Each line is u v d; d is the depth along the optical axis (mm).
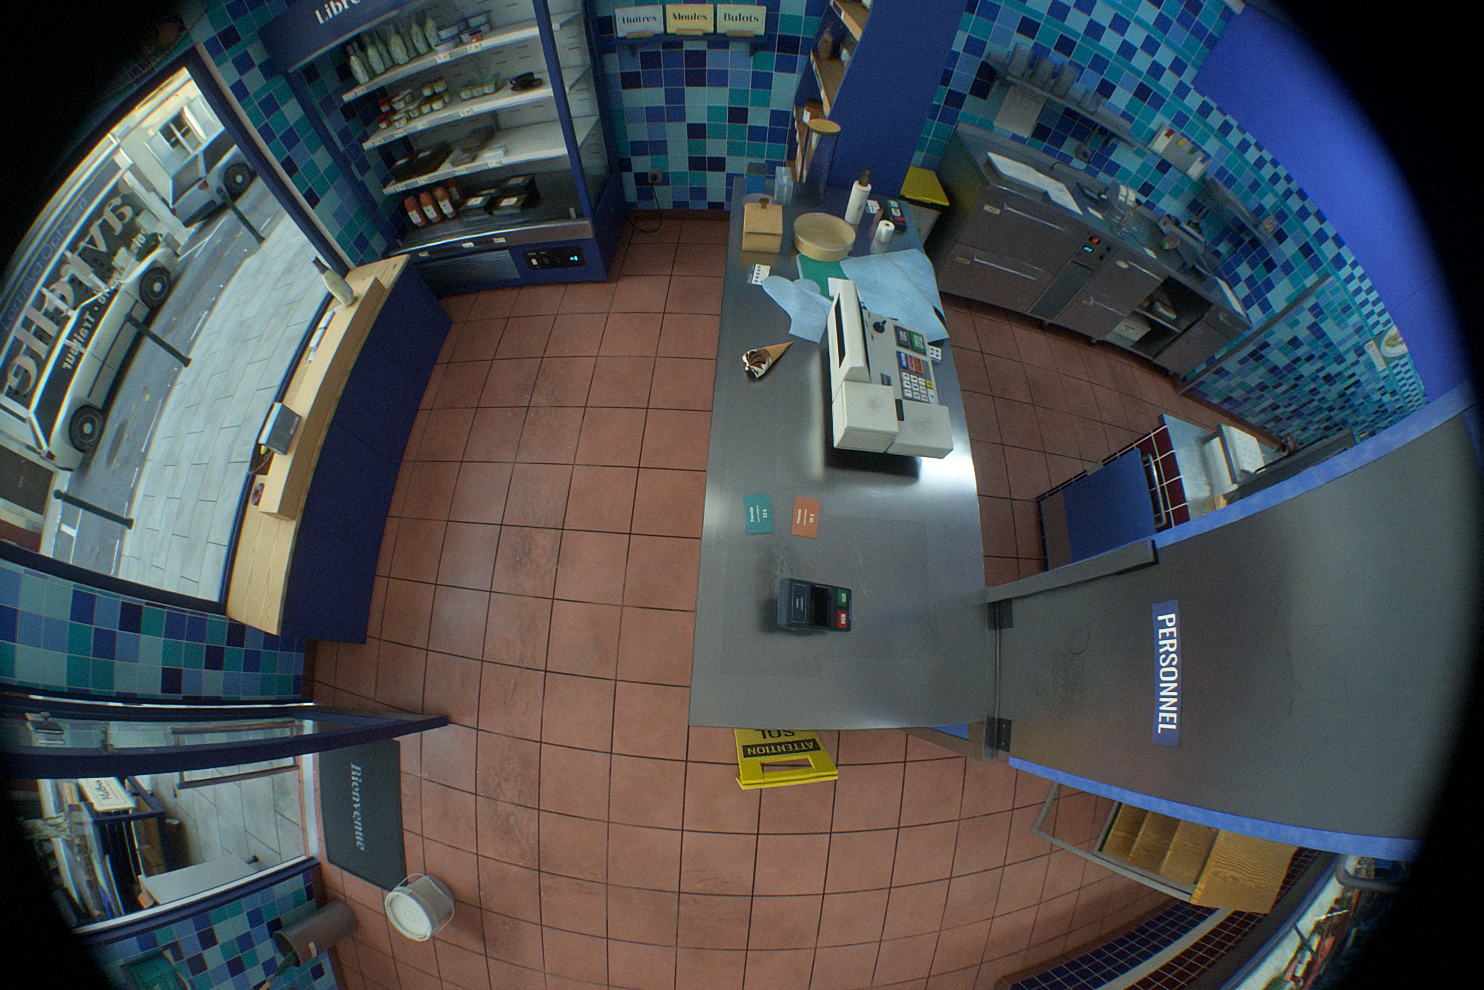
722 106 1583
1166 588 412
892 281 1105
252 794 1320
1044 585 681
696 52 1282
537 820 1474
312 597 1298
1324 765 117
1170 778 333
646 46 1239
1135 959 910
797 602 711
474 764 1522
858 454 963
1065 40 782
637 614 1720
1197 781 287
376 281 1414
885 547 907
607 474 1874
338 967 1048
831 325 945
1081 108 995
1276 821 151
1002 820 1490
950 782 1549
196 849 1080
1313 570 182
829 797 1539
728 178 2037
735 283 1094
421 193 1552
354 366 1425
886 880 1430
